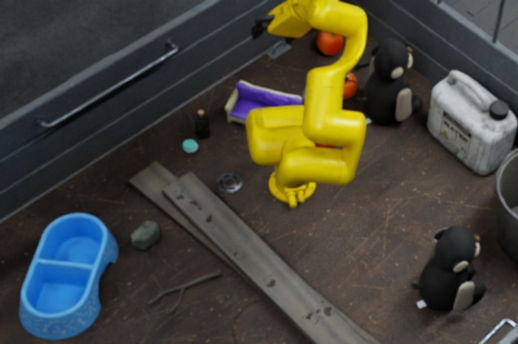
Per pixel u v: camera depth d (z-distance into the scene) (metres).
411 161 3.129
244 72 3.243
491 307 2.862
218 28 3.053
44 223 2.810
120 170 2.951
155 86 2.977
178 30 2.910
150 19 4.054
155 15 4.071
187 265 2.798
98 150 2.945
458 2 3.298
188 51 3.001
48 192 2.871
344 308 2.791
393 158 3.126
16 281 2.694
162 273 2.772
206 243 2.824
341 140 2.469
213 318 2.715
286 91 3.222
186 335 2.674
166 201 2.886
